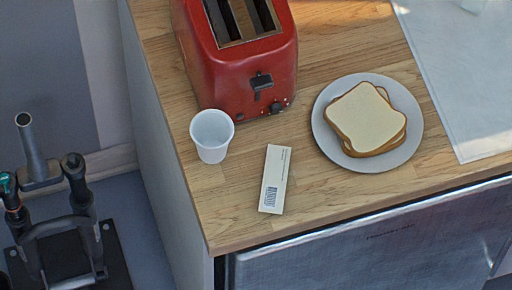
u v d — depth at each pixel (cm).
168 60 222.4
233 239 208.8
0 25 246.5
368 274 243.2
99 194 311.7
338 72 222.2
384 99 216.6
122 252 304.9
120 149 306.0
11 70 261.9
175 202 244.4
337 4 227.9
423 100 220.2
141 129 276.0
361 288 249.4
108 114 291.2
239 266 218.2
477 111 219.5
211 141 215.9
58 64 265.5
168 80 220.8
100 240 281.4
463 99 220.4
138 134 288.1
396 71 222.5
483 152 216.3
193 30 203.9
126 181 313.3
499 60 223.8
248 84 205.9
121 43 266.2
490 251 254.4
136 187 312.7
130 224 308.6
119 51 268.7
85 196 258.8
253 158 214.9
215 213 210.6
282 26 203.7
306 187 212.9
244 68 202.0
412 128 216.6
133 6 226.8
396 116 215.2
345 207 211.6
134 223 308.8
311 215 210.9
